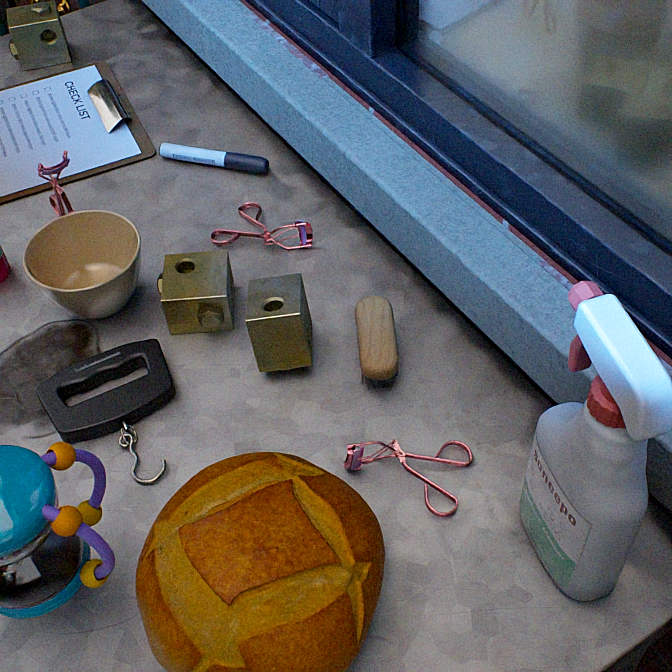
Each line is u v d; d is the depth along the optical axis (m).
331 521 0.648
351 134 0.917
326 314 0.904
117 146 1.090
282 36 1.040
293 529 0.633
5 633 0.701
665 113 0.658
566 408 0.645
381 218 0.897
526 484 0.702
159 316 0.911
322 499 0.658
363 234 0.978
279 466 0.689
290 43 1.029
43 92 1.170
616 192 0.741
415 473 0.765
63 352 0.884
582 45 0.699
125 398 0.821
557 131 0.770
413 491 0.767
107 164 1.070
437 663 0.672
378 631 0.689
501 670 0.666
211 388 0.848
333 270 0.944
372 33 0.889
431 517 0.750
